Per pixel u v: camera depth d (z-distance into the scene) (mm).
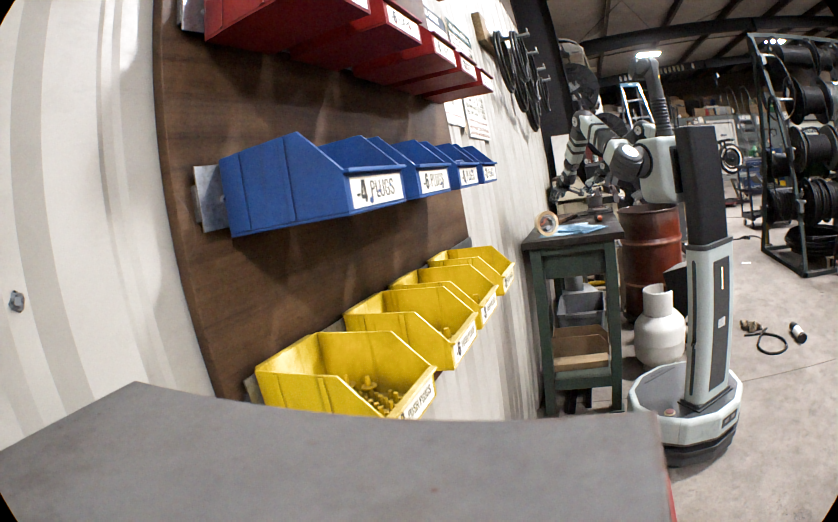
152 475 152
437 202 935
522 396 1746
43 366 224
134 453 171
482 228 1361
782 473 964
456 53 698
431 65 640
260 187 357
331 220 563
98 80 269
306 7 344
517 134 2309
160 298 332
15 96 197
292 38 413
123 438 187
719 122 11183
